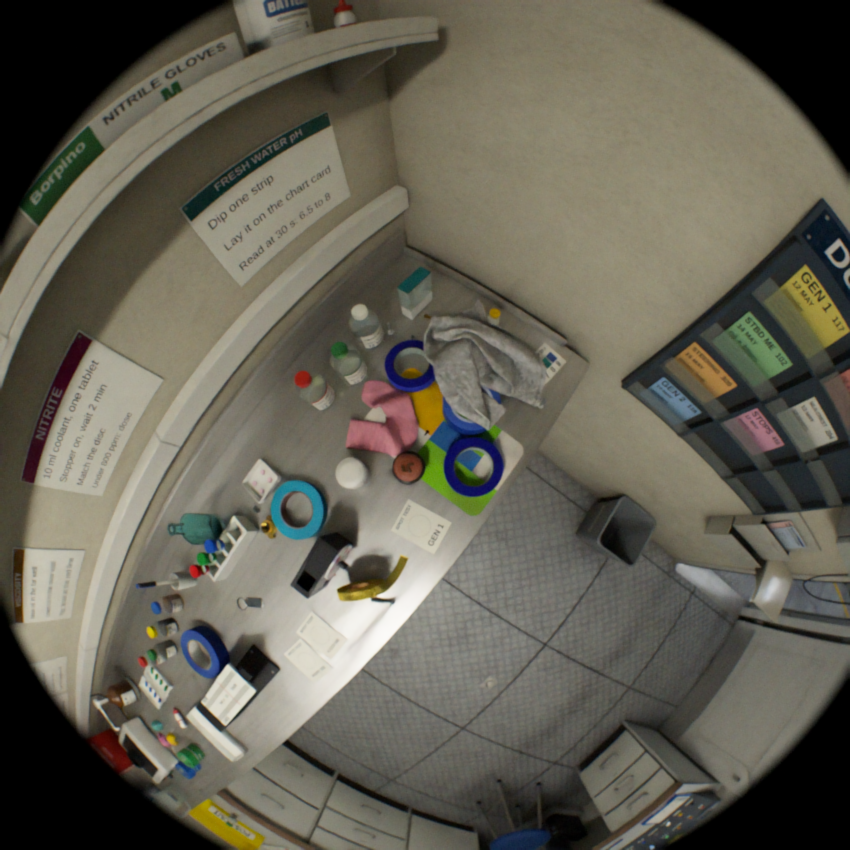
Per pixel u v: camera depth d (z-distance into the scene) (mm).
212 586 555
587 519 1400
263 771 708
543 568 1395
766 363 320
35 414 166
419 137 427
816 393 255
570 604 1340
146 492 432
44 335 148
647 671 1190
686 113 149
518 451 637
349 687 1220
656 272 393
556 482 1505
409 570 580
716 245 272
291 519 604
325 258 540
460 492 593
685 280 361
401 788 990
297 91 238
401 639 1306
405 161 504
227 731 426
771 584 563
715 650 1168
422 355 695
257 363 608
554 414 660
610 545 1384
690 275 346
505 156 384
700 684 1067
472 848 597
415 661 1273
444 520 604
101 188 82
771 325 274
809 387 264
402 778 1021
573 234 449
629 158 263
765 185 145
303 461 636
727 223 233
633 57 122
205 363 460
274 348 619
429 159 471
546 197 415
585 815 746
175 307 349
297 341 663
